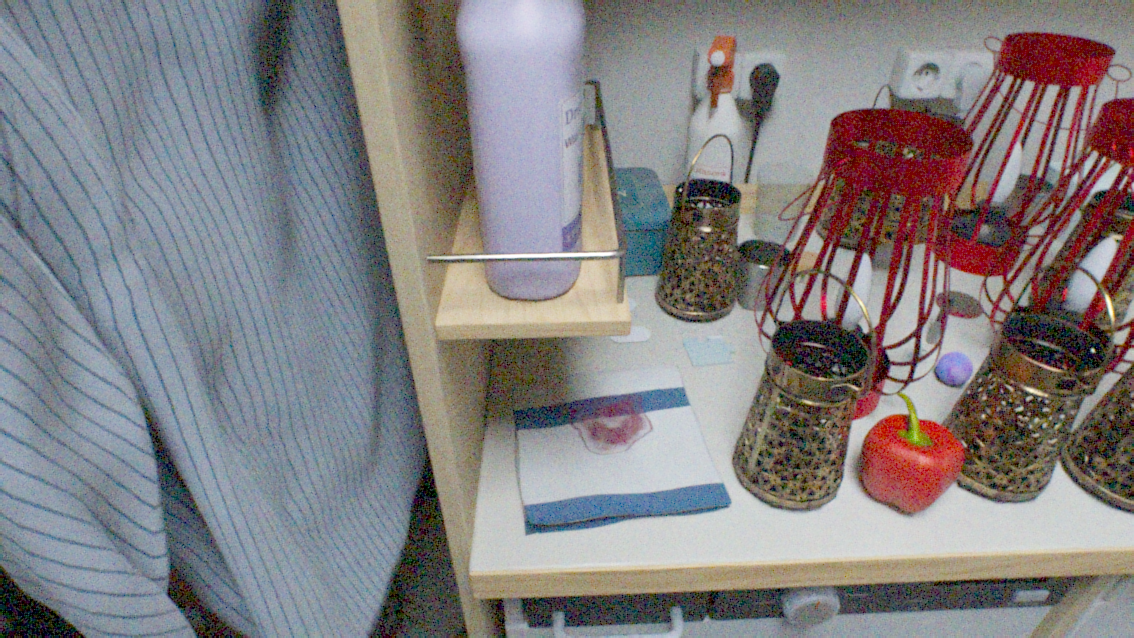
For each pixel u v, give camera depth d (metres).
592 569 0.558
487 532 0.585
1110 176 0.950
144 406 0.274
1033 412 0.552
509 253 0.413
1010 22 0.945
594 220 0.546
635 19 0.923
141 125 0.307
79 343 0.226
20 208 0.210
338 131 0.490
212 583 0.345
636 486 0.607
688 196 0.804
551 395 0.701
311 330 0.472
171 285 0.323
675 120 1.014
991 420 0.578
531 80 0.363
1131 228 0.591
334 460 0.509
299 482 0.475
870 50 0.961
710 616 0.698
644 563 0.562
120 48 0.289
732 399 0.717
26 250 0.202
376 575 0.587
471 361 0.606
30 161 0.206
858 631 0.735
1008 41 0.818
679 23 0.929
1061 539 0.580
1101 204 0.603
